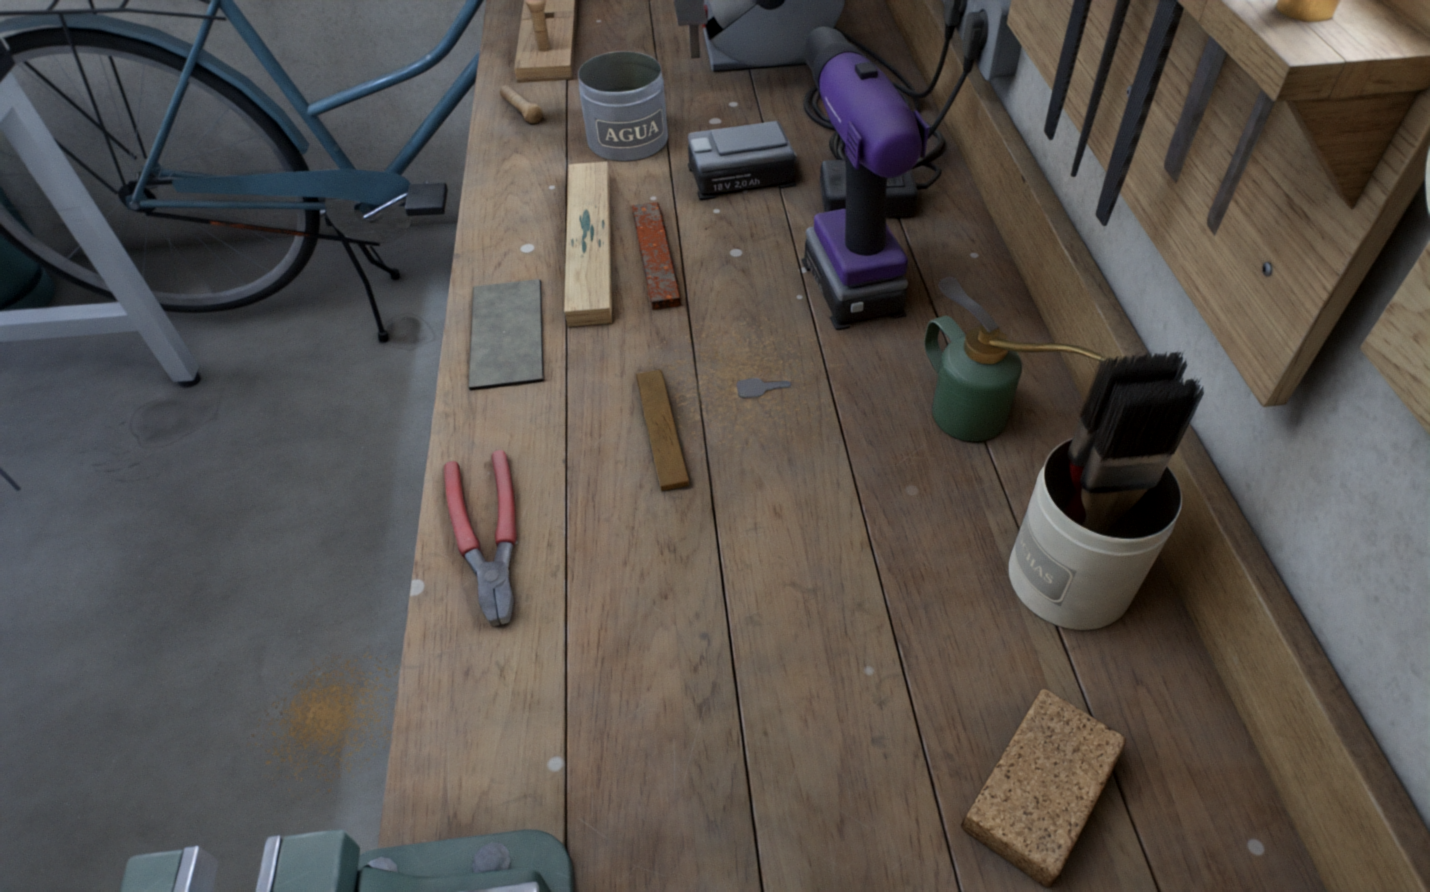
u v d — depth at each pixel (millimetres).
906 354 913
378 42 2144
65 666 1678
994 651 703
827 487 807
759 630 717
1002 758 620
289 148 1944
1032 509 680
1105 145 749
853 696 681
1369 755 555
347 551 1831
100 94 2155
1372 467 545
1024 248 969
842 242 911
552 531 781
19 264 2209
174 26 2064
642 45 1335
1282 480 628
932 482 809
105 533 1869
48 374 2169
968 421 818
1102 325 813
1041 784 608
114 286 1908
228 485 1944
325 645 1697
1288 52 425
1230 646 667
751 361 910
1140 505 707
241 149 2297
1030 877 598
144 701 1631
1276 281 557
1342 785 563
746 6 1158
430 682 693
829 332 936
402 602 1753
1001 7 949
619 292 981
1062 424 850
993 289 974
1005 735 660
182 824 1492
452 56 2189
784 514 789
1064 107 815
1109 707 672
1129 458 610
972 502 794
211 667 1672
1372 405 540
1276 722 622
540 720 672
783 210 1070
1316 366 583
